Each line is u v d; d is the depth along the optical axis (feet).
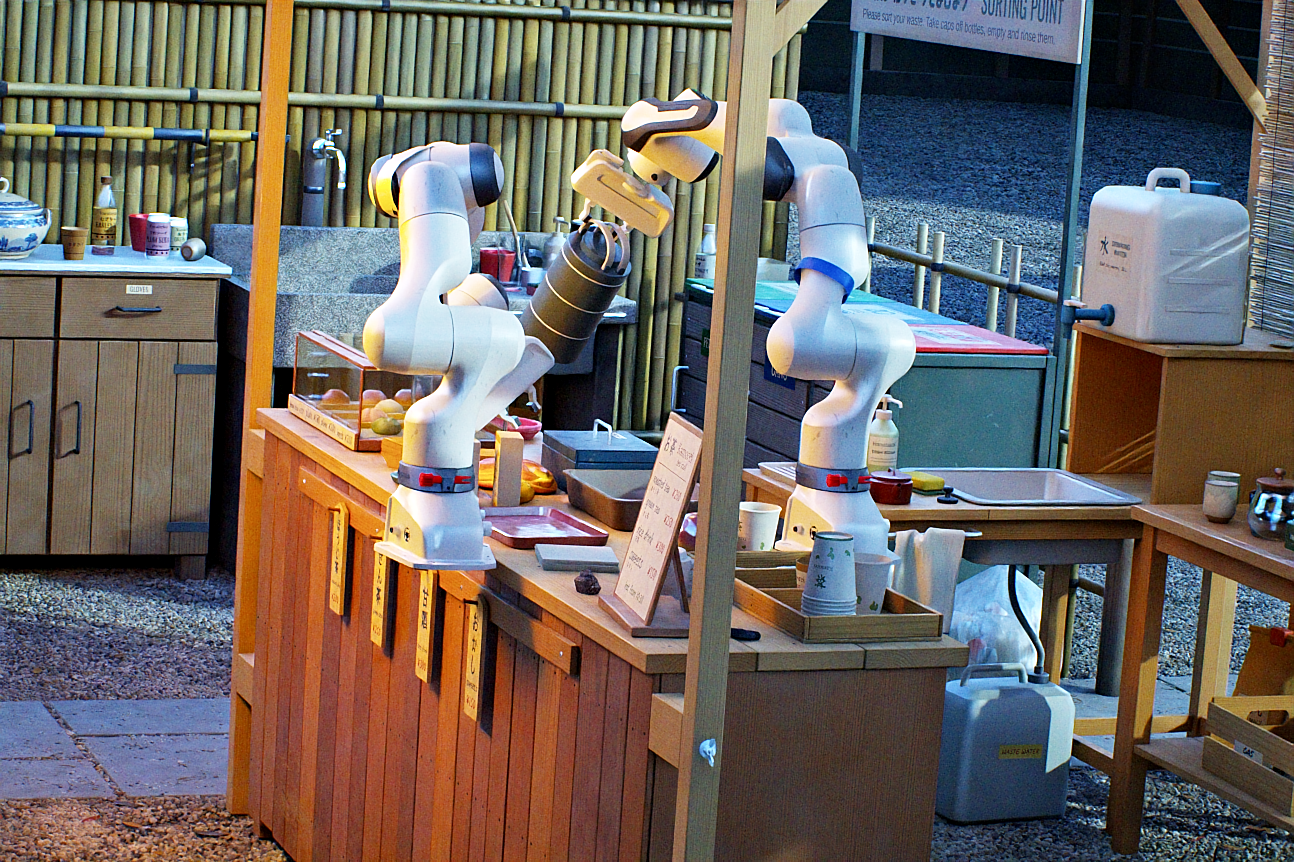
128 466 29.722
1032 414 27.765
